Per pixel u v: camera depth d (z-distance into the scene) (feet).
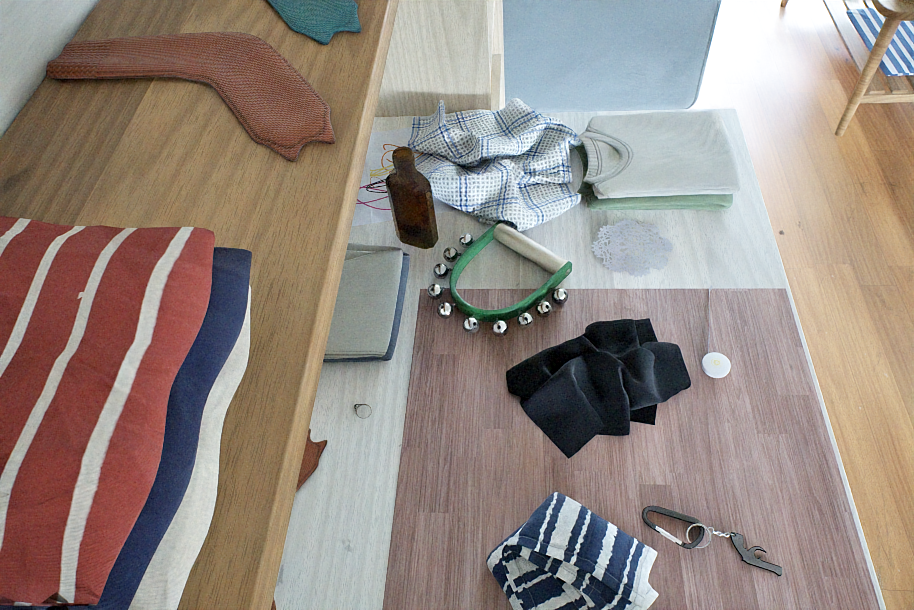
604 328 2.785
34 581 0.719
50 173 1.420
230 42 1.642
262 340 1.117
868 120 7.371
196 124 1.485
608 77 6.657
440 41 3.587
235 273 1.056
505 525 2.351
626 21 6.202
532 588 2.156
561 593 2.139
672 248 3.048
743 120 7.523
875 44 6.487
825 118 7.442
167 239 1.001
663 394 2.581
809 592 2.151
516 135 3.569
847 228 6.472
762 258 2.983
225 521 0.935
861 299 5.970
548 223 3.205
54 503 0.746
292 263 1.216
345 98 1.502
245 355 1.054
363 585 2.270
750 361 2.671
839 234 6.435
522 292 2.962
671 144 3.307
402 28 3.540
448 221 3.262
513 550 2.171
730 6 8.907
